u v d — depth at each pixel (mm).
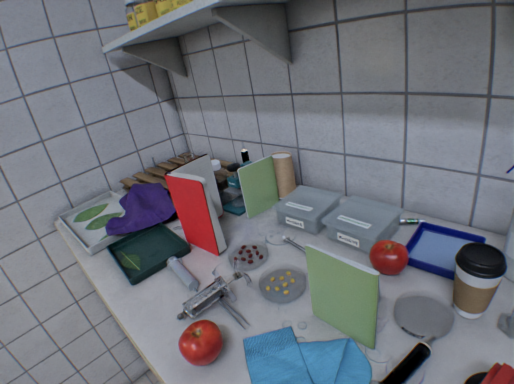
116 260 671
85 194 1046
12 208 886
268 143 922
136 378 1366
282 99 805
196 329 419
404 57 541
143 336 489
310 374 381
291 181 820
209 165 737
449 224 604
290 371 388
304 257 599
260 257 611
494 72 445
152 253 702
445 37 475
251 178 737
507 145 477
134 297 580
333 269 386
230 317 497
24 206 911
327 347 399
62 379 1104
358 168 728
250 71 843
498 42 420
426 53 510
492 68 445
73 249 789
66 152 971
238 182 793
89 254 743
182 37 993
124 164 1125
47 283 1008
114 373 1275
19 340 964
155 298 568
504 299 416
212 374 409
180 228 785
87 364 1175
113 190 1116
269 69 790
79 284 1094
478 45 444
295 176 900
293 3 652
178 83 1136
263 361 407
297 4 646
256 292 537
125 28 1009
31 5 788
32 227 942
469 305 387
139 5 805
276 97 817
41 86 871
